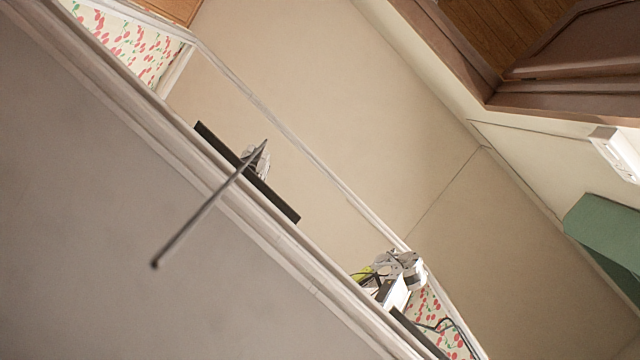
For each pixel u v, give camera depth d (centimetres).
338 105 238.8
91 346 56.9
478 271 265.9
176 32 106.2
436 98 237.4
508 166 228.5
